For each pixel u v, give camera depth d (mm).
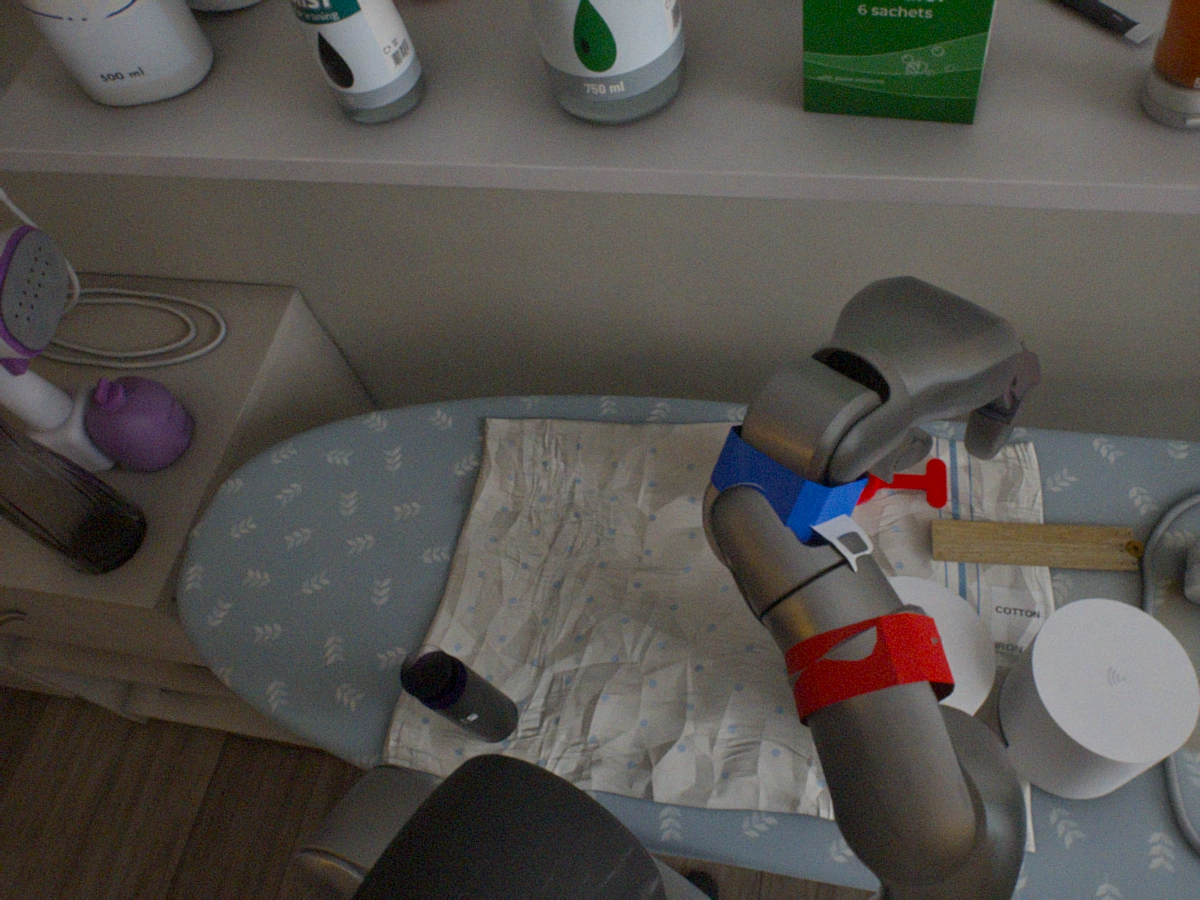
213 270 1129
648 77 512
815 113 519
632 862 363
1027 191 479
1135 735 593
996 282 892
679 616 806
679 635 798
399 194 949
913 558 800
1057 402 1032
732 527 452
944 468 825
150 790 1760
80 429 976
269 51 619
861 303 503
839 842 706
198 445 1025
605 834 367
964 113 493
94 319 1141
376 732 800
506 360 1174
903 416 453
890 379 449
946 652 635
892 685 407
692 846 721
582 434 908
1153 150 472
